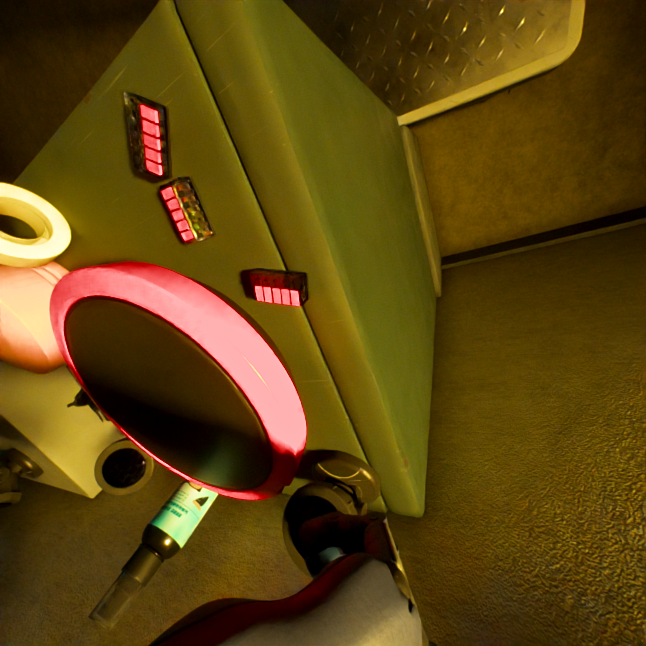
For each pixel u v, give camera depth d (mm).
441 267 795
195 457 237
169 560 305
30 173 208
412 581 215
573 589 185
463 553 219
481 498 247
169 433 233
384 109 386
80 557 356
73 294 178
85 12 905
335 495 194
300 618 81
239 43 120
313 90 164
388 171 341
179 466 263
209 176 156
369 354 182
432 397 376
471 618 189
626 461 236
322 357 195
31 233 247
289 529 200
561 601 183
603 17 552
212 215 168
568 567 194
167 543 244
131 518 381
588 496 223
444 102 556
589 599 180
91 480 446
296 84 144
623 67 572
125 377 211
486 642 179
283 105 129
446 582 208
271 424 168
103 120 163
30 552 398
